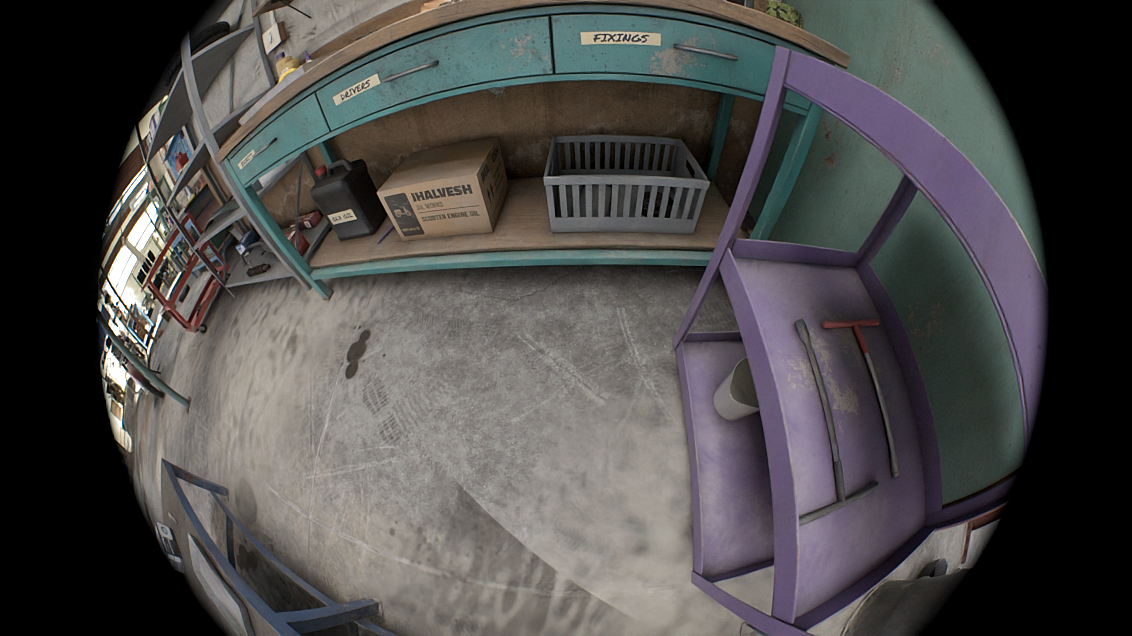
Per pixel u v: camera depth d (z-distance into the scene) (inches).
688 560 19.41
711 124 35.85
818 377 12.47
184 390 26.20
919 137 2.61
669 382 30.46
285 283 44.50
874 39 7.02
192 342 36.06
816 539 7.81
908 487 7.16
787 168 20.97
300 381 31.18
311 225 45.31
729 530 17.71
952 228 2.35
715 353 27.62
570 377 31.47
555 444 27.29
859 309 15.28
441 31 12.90
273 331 36.93
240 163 16.19
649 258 32.74
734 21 10.93
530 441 27.53
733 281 15.97
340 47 21.54
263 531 16.10
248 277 39.76
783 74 7.53
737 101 31.78
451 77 16.19
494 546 21.17
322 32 17.79
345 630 11.15
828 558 6.90
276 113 13.80
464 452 26.84
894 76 7.53
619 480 24.88
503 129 38.59
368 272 35.22
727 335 27.43
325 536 19.00
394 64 14.27
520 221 36.46
